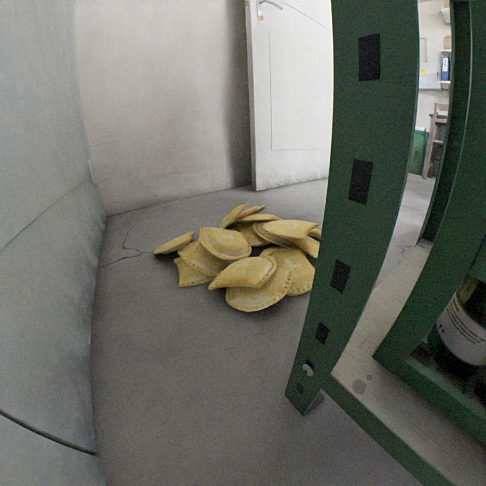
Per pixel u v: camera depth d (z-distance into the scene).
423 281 0.086
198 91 0.834
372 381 0.118
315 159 1.249
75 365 0.189
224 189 1.148
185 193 1.034
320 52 0.913
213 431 0.175
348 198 0.081
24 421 0.073
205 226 0.681
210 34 0.714
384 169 0.063
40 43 0.179
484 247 0.056
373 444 0.141
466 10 0.095
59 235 0.272
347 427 0.166
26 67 0.153
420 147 1.827
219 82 0.862
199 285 0.411
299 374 0.165
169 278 0.434
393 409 0.096
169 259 0.504
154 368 0.245
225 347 0.281
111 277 0.437
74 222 0.364
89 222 0.491
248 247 0.485
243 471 0.136
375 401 0.104
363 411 0.104
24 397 0.086
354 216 0.082
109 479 0.111
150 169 0.885
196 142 0.949
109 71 0.591
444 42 1.088
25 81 0.159
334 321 0.110
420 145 1.818
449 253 0.071
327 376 0.128
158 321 0.325
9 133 0.138
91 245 0.458
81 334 0.244
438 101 1.619
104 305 0.353
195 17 0.637
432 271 0.081
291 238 0.427
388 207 0.067
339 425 0.170
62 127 0.340
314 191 1.057
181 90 0.792
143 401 0.201
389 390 0.108
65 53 0.326
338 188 0.085
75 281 0.293
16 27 0.099
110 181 0.803
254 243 0.519
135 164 0.836
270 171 1.054
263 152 0.977
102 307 0.348
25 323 0.129
